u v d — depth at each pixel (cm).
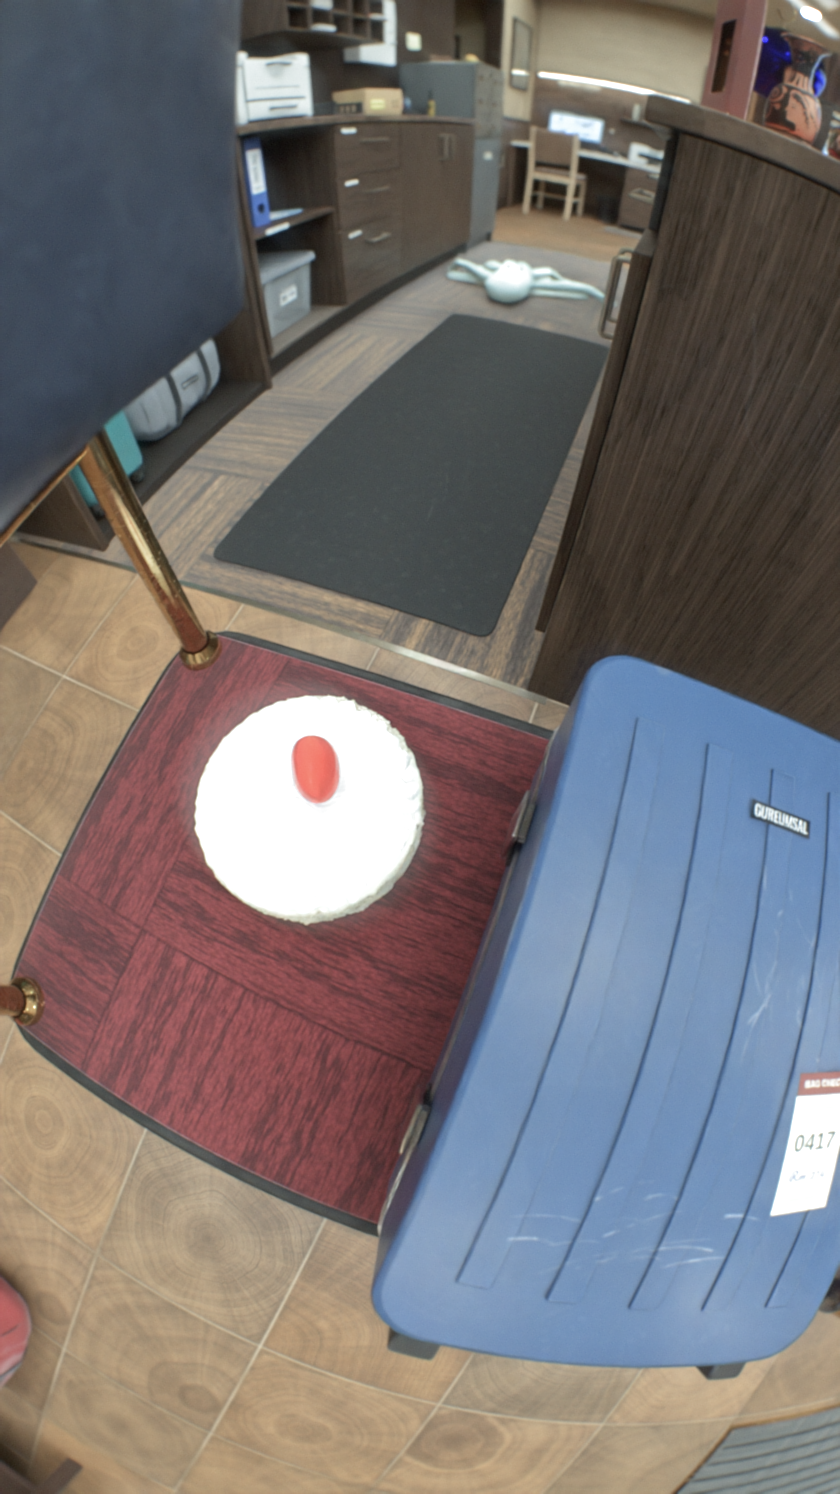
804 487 41.4
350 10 55.2
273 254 133.6
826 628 54.5
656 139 233.4
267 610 104.9
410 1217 24.9
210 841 52.6
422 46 110.4
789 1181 23.7
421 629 102.8
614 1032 29.7
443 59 119.1
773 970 30.5
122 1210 58.0
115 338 14.2
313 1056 48.8
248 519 116.4
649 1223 23.9
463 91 125.3
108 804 59.8
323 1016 50.6
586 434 134.0
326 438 130.4
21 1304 41.4
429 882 56.6
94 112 6.1
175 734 63.8
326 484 121.3
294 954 53.2
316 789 51.4
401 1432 40.2
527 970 31.5
